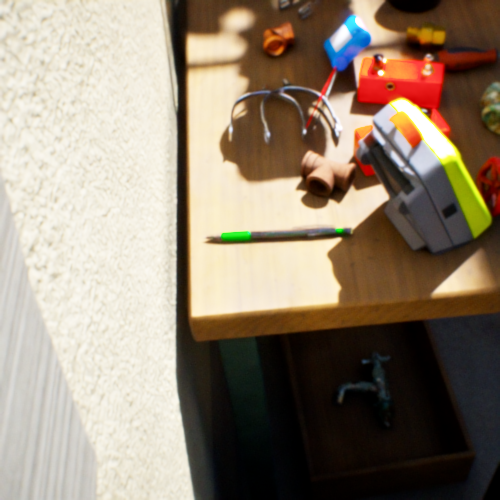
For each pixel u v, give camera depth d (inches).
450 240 26.35
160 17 33.66
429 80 31.16
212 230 28.35
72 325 13.64
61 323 12.94
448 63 33.06
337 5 38.09
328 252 27.18
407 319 26.52
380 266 26.56
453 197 24.36
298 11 38.00
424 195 23.63
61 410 12.19
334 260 26.90
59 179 13.75
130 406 18.18
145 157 24.78
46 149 13.09
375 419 56.89
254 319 25.87
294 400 53.88
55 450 11.66
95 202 16.57
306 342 62.01
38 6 13.50
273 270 26.81
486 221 26.27
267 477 38.75
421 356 59.71
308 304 25.69
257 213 28.76
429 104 31.93
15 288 10.56
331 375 59.74
